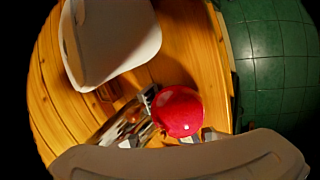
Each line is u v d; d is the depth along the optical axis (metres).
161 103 0.170
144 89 0.232
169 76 0.231
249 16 0.662
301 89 0.671
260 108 1.014
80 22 0.065
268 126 1.055
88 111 0.351
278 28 0.577
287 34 0.551
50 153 0.157
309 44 0.431
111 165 0.059
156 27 0.157
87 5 0.066
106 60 0.104
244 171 0.050
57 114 0.230
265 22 0.617
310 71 0.533
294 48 0.567
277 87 0.825
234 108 0.583
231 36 0.829
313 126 0.661
